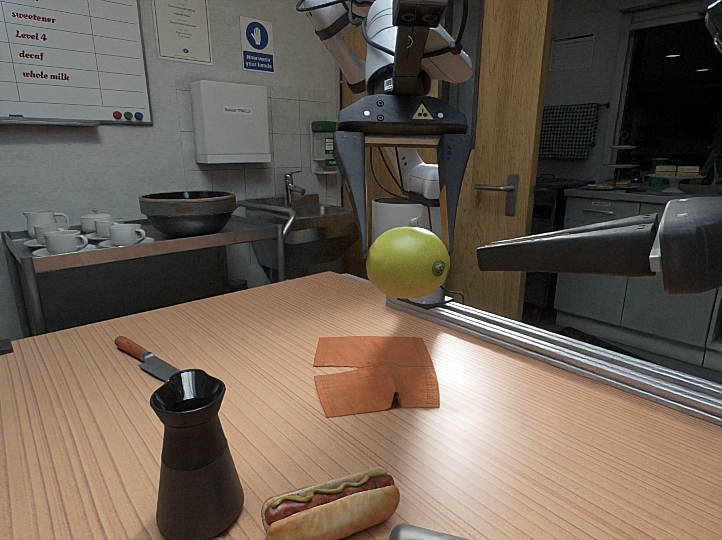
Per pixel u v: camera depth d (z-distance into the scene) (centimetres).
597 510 52.0
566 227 277.0
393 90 47.1
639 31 282.6
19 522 50.1
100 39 149.1
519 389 78.0
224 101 171.6
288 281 140.4
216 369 84.7
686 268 25.7
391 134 48.2
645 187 285.9
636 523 50.2
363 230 43.8
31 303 108.4
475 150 171.8
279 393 76.5
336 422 68.5
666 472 58.1
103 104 153.3
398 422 68.5
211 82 167.0
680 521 50.5
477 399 74.9
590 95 307.5
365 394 75.9
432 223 104.0
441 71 48.8
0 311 146.4
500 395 76.1
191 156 178.1
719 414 67.9
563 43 313.9
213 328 103.9
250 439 64.5
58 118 141.8
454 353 91.6
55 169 148.9
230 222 176.7
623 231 30.2
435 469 58.6
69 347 93.8
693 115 968.9
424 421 68.8
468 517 51.0
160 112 167.2
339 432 66.1
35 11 136.6
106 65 151.7
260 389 77.8
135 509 52.0
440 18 38.7
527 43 150.1
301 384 79.4
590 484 56.0
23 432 65.9
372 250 43.7
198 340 97.4
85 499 53.4
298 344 95.6
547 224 280.8
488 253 38.3
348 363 86.7
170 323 106.7
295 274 211.6
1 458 60.4
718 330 244.5
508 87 157.6
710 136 965.5
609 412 71.3
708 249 25.6
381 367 82.8
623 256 30.1
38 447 62.6
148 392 76.7
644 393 74.9
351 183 45.1
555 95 324.5
